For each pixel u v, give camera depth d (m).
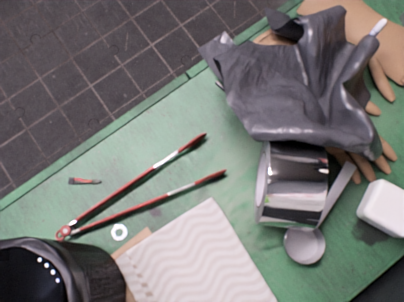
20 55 1.680
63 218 0.584
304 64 0.603
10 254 0.389
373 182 0.577
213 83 0.631
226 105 0.622
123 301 0.526
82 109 1.623
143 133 0.613
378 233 0.575
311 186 0.466
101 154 0.605
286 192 0.468
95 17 1.719
